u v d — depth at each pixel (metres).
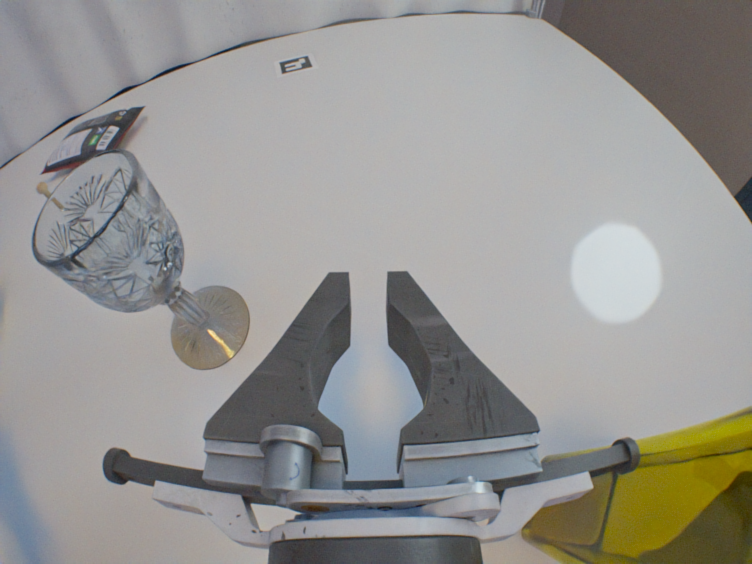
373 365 0.251
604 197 0.323
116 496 0.199
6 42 0.276
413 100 0.401
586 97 0.419
